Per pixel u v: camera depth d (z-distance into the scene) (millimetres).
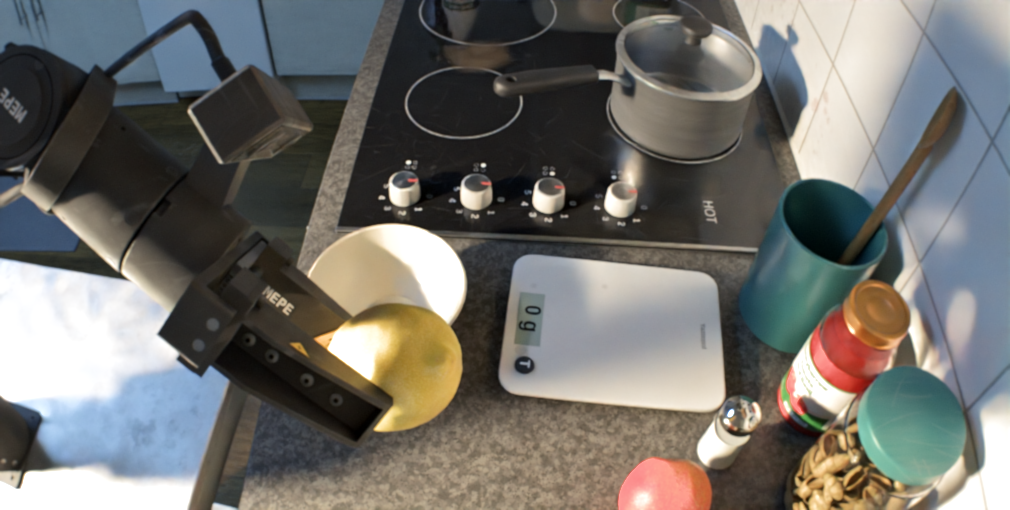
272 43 2044
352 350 302
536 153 826
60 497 511
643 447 605
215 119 234
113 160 261
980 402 441
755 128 877
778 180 817
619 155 830
